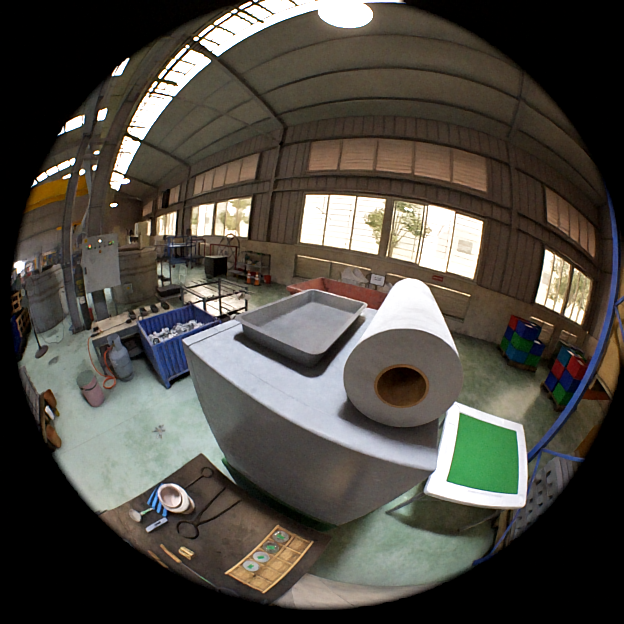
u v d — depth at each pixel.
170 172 8.639
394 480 0.190
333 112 4.206
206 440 1.232
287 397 0.289
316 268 6.018
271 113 4.340
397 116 3.634
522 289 3.280
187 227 9.411
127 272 3.047
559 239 2.124
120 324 1.569
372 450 0.203
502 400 1.831
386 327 0.229
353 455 0.210
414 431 0.232
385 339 0.221
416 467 0.170
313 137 4.857
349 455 0.214
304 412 0.264
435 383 0.200
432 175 3.813
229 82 2.619
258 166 6.161
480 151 2.793
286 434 0.264
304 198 5.680
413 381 0.268
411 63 1.477
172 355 1.687
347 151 4.646
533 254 2.873
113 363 1.259
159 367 1.519
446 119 2.903
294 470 0.302
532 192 2.339
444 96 2.112
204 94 3.004
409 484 0.180
